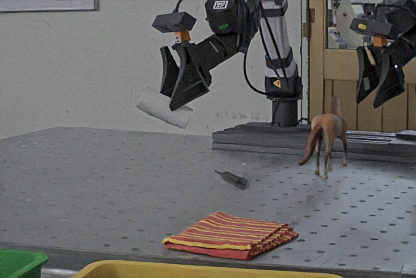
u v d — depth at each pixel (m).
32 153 2.289
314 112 3.456
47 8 3.892
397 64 1.990
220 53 1.823
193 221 1.601
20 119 4.079
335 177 1.955
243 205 1.715
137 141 2.451
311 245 1.439
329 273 0.899
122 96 3.820
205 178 1.964
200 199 1.768
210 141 2.437
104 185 1.904
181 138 2.492
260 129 2.299
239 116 3.594
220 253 1.381
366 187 1.851
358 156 2.148
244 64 2.149
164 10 3.674
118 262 0.886
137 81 3.777
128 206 1.717
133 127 3.818
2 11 4.042
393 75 2.012
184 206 1.713
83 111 3.919
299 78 2.263
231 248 1.382
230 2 1.795
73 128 2.698
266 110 3.539
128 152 2.288
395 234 1.491
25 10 3.947
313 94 3.447
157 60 3.721
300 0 3.411
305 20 3.418
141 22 3.729
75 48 3.892
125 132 2.609
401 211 1.645
